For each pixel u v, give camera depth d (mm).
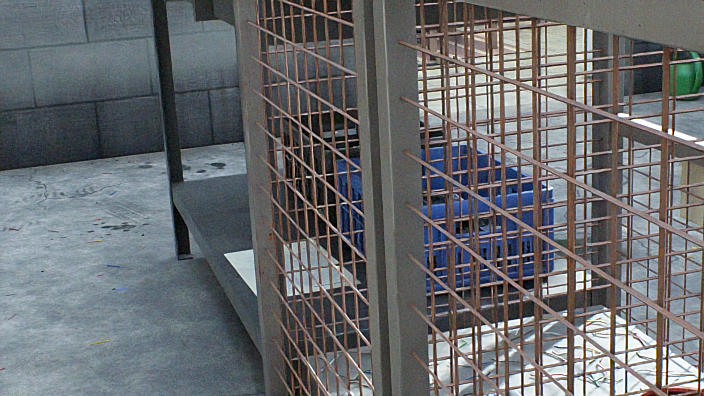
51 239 3073
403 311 1016
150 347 2307
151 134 4015
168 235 3053
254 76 1586
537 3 669
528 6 681
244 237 2344
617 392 1524
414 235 1000
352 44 1633
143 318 2467
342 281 1256
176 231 2856
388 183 989
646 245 2756
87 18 3848
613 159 628
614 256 643
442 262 1932
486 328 1767
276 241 1739
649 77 4575
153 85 3973
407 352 1028
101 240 3034
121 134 3983
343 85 1145
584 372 1182
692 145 545
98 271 2792
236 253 2243
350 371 1640
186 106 4028
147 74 3957
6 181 3740
